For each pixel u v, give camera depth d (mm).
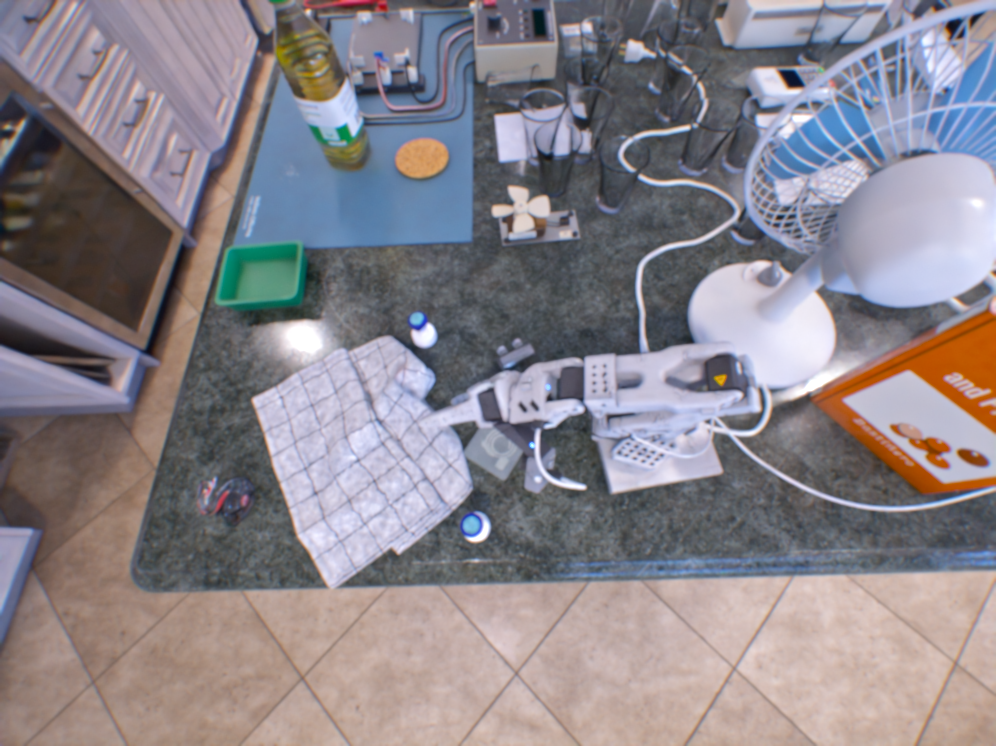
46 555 1403
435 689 1229
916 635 1243
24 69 1209
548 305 662
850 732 1162
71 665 1280
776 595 1294
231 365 639
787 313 571
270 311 673
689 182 742
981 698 1181
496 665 1247
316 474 566
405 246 714
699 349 370
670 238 704
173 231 1722
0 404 1488
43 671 1276
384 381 596
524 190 689
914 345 433
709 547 522
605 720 1189
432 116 828
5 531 1267
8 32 1173
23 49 1214
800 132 381
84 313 1350
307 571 533
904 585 1293
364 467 557
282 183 774
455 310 663
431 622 1295
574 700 1209
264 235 729
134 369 1609
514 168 775
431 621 1296
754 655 1237
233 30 2084
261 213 748
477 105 843
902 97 395
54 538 1423
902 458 528
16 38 1189
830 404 565
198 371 636
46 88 1266
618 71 869
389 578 532
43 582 1372
